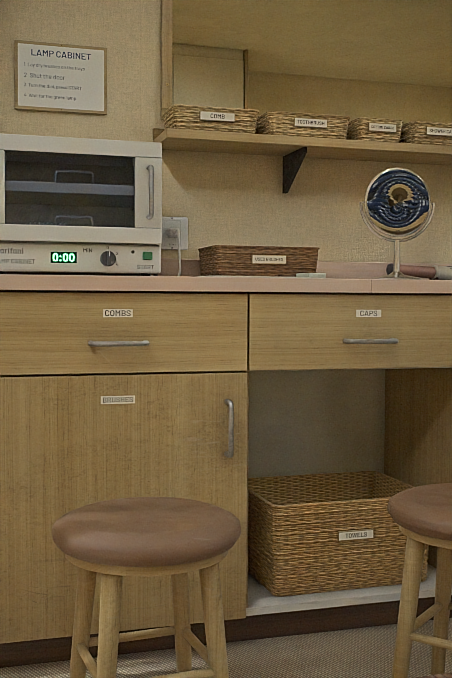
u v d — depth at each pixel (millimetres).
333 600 1909
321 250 2337
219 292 1936
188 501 1497
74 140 1829
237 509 1814
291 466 2321
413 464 2238
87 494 1724
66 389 1703
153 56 2187
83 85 2131
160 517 1383
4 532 1681
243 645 1870
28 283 1663
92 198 1946
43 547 1704
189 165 2225
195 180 2231
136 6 2170
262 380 2288
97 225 2110
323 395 2339
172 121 2066
